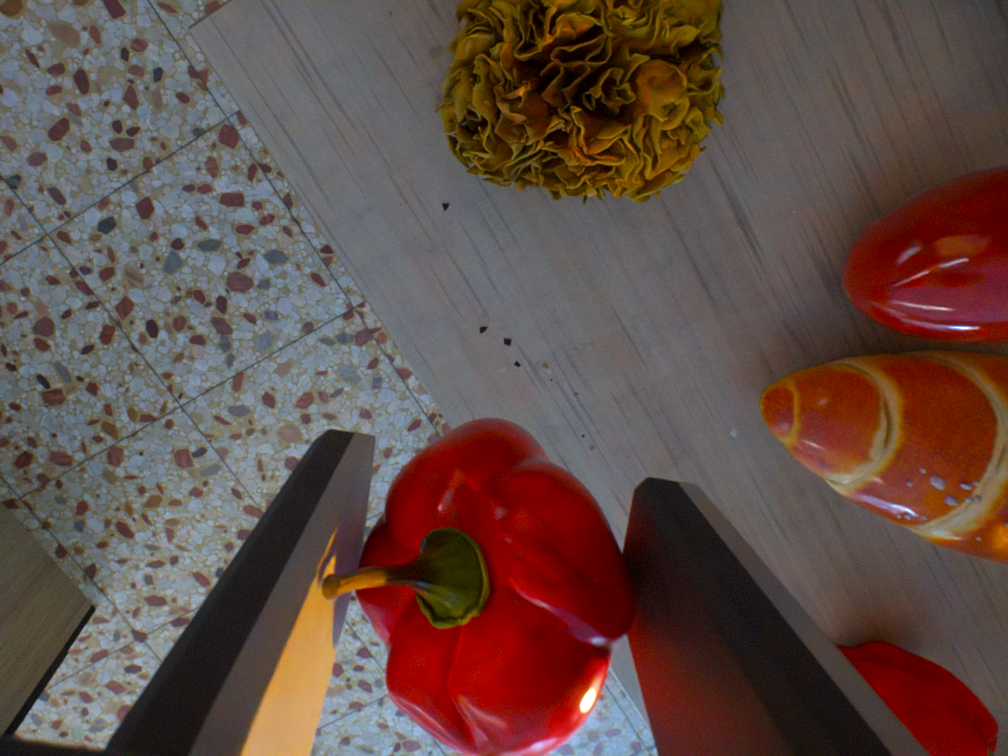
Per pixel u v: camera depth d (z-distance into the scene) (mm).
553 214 216
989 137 206
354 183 214
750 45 200
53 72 1108
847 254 199
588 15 162
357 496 76
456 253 220
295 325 1221
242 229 1174
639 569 79
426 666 73
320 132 210
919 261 177
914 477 190
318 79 206
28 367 1256
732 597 58
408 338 228
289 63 205
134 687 1456
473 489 81
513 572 72
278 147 212
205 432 1286
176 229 1177
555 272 221
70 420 1285
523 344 228
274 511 63
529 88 167
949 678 231
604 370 230
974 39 199
